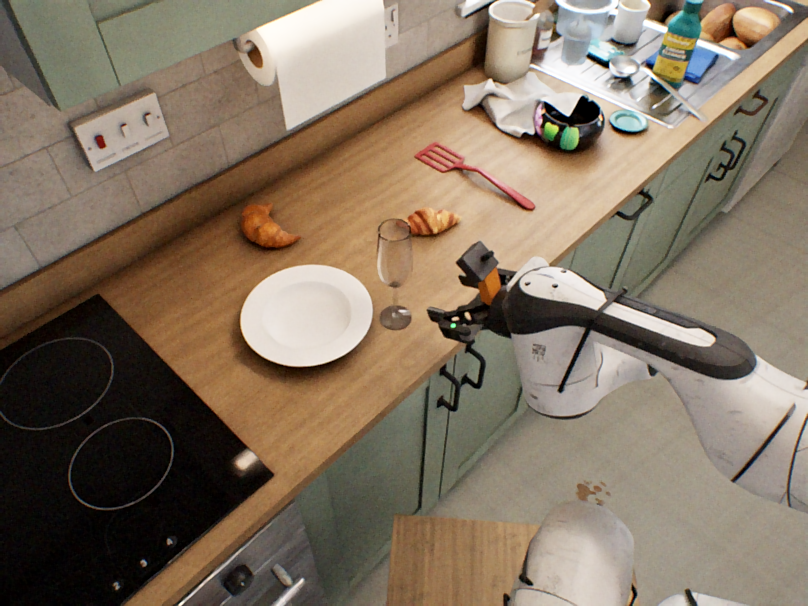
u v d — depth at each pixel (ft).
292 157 4.541
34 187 3.335
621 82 5.429
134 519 2.932
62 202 3.495
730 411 1.807
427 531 3.421
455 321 3.065
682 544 5.833
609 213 4.382
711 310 7.637
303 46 3.098
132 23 2.197
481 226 4.246
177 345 3.601
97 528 2.905
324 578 4.398
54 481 3.051
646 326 1.978
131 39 2.224
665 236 6.579
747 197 8.979
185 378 3.457
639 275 6.701
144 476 3.068
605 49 5.686
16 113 3.073
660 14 6.789
